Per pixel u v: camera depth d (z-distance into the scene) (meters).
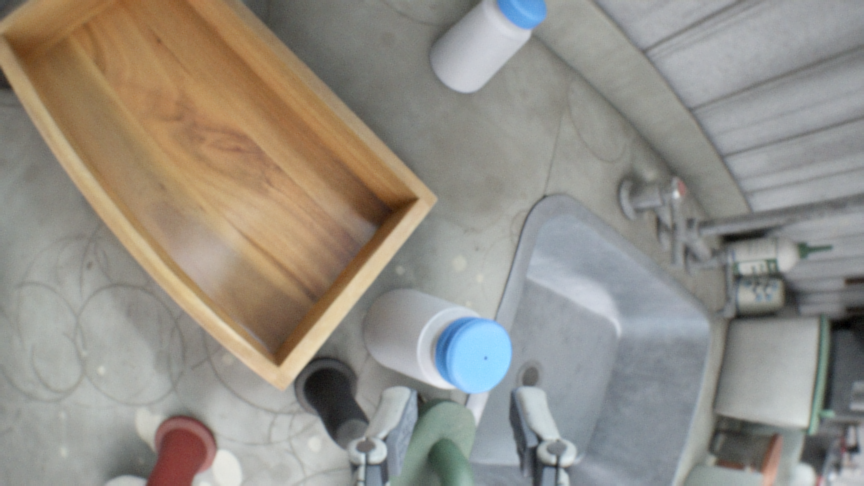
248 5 0.236
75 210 0.164
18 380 0.124
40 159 0.153
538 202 0.335
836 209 0.220
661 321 0.575
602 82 0.398
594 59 0.371
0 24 0.099
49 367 0.139
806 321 0.394
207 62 0.208
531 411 0.107
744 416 0.428
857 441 1.388
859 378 0.506
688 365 0.505
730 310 0.378
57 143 0.121
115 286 0.173
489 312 0.294
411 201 0.232
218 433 0.188
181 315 0.192
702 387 0.471
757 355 0.460
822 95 0.246
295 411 0.215
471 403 0.272
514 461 0.515
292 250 0.219
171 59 0.195
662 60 0.345
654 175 0.454
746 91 0.310
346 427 0.148
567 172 0.362
